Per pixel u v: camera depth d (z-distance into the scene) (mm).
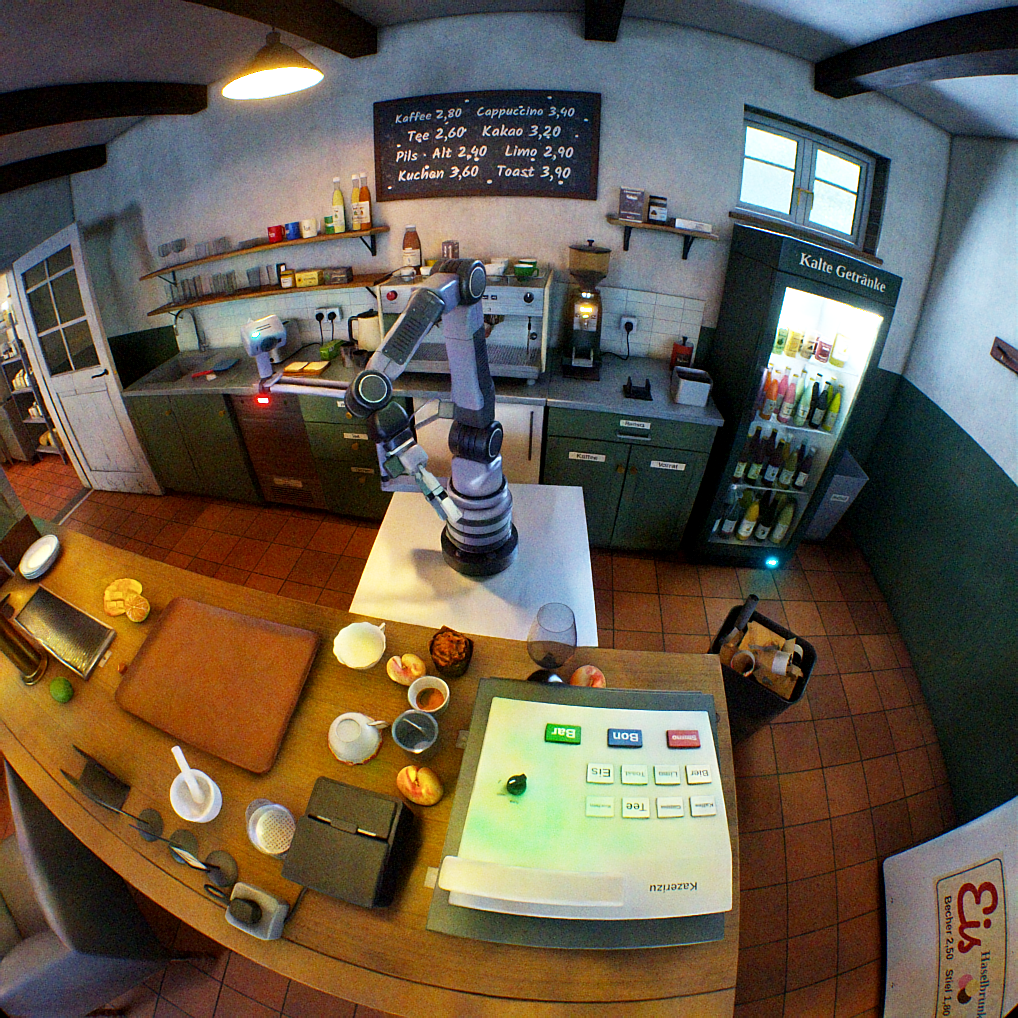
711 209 1673
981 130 659
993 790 700
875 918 654
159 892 353
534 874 289
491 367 1796
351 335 2167
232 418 2107
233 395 2025
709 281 1900
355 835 450
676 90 1332
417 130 1611
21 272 1449
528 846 404
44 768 439
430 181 1778
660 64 1261
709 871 353
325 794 500
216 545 2281
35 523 1043
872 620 1842
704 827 408
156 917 680
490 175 1735
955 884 426
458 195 1811
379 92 1494
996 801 651
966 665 1162
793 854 1008
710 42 1120
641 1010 288
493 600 1038
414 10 1109
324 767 625
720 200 1634
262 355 865
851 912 723
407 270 1722
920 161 1118
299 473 2292
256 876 439
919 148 1073
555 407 1809
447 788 617
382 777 624
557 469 1997
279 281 2003
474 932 358
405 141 1651
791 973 606
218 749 607
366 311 2261
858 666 1633
